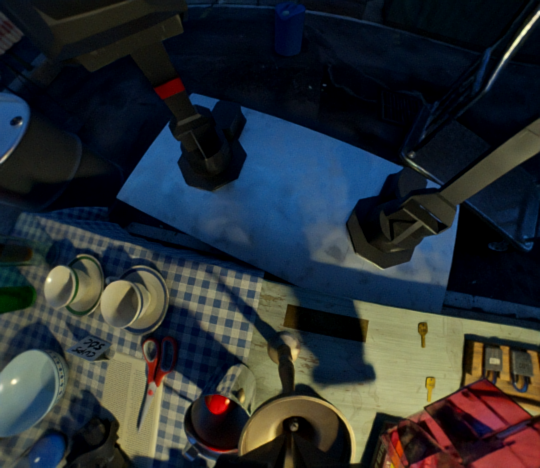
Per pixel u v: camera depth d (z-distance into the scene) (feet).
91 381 0.934
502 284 3.445
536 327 3.202
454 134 3.265
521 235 2.748
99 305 1.054
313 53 5.147
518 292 3.394
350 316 1.056
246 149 1.681
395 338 1.021
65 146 2.063
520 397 0.890
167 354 0.995
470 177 0.778
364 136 4.325
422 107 3.447
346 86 4.766
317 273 1.413
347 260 1.438
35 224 1.188
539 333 1.002
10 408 0.808
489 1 4.471
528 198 2.942
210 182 1.565
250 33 5.456
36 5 0.174
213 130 1.290
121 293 0.991
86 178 2.454
